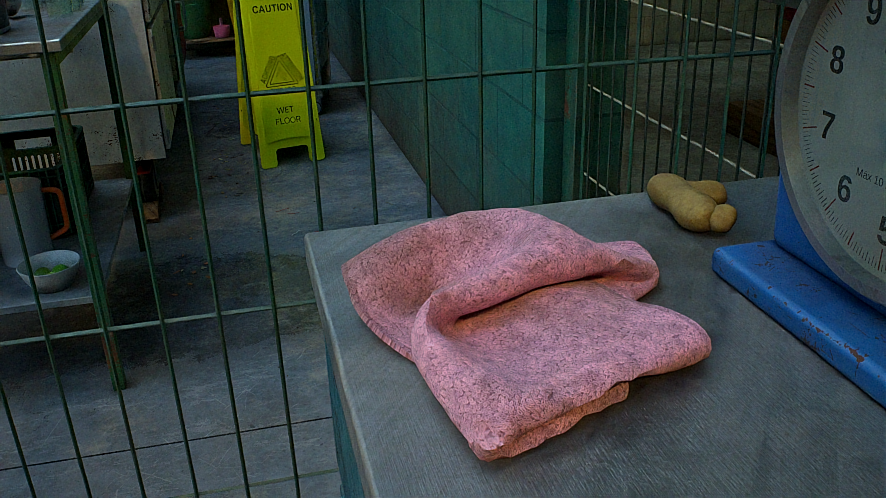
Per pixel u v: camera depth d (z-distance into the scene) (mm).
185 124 4170
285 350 2143
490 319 479
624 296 519
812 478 381
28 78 2667
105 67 2716
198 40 5605
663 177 681
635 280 547
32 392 1986
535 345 450
